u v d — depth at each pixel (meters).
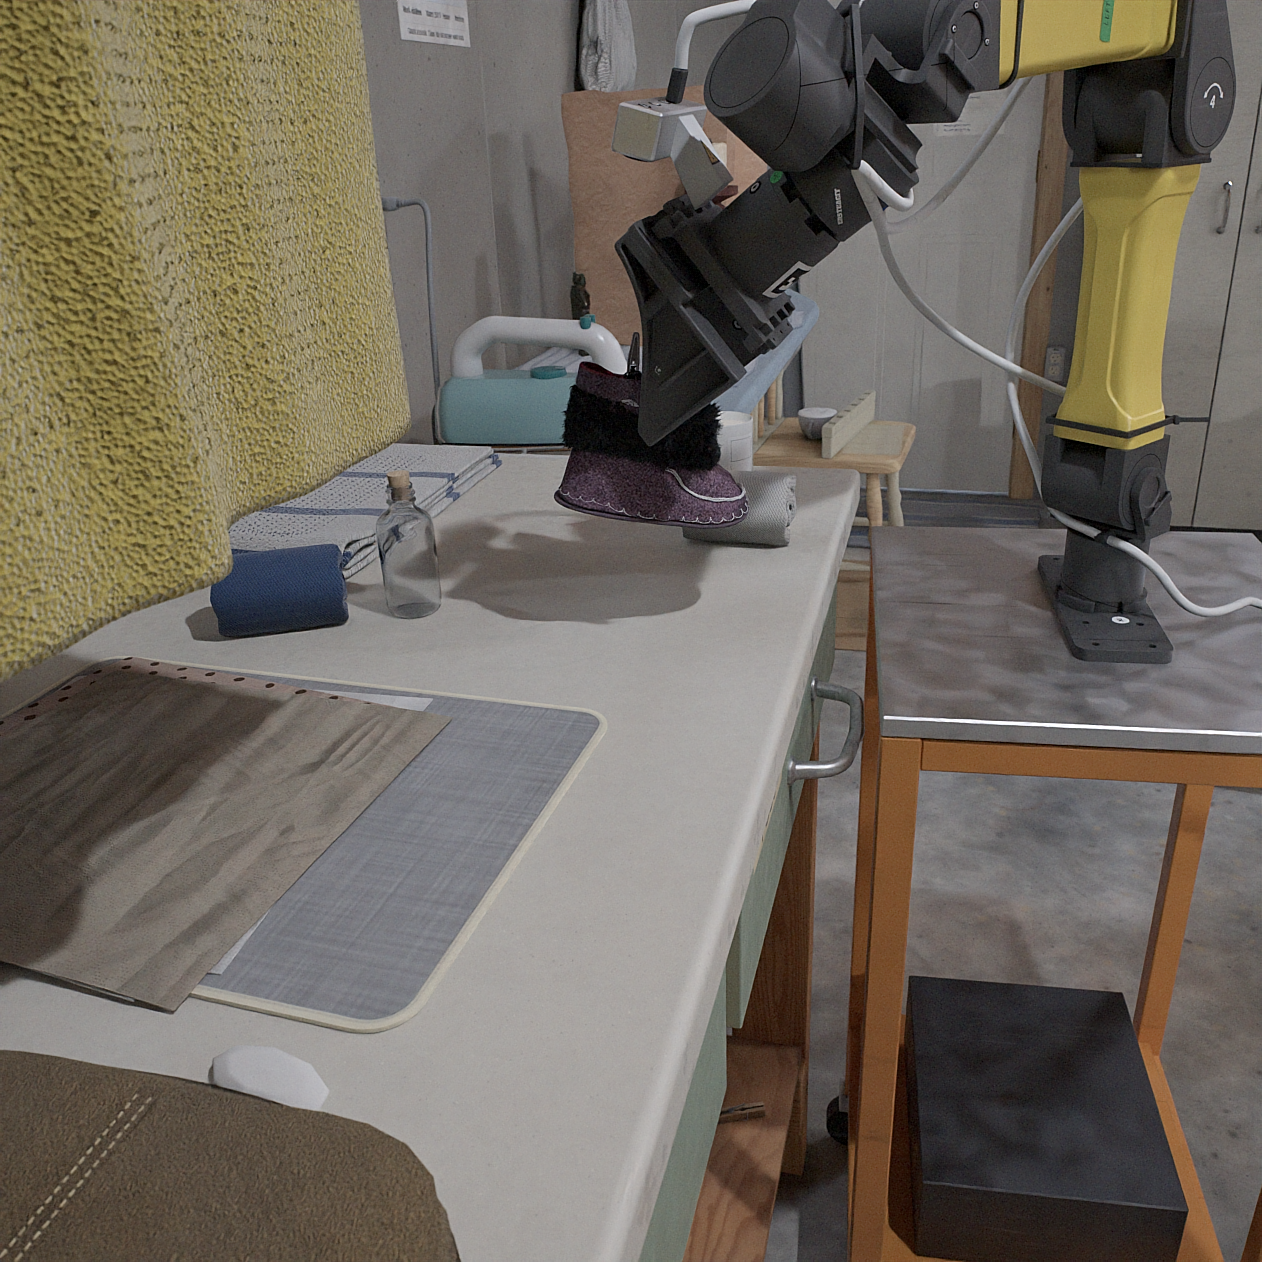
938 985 1.259
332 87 0.447
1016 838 2.047
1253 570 0.986
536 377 1.258
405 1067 0.414
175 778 0.596
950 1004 1.232
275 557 0.768
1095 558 0.879
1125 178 0.756
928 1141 1.068
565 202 1.990
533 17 1.784
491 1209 0.357
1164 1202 0.995
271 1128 0.352
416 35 1.412
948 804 2.157
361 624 0.790
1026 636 0.883
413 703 0.669
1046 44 0.640
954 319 3.655
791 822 0.828
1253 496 3.225
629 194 1.626
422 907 0.495
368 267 0.483
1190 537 1.067
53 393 0.323
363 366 0.487
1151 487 0.838
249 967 0.463
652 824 0.551
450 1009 0.440
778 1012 1.314
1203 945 1.765
